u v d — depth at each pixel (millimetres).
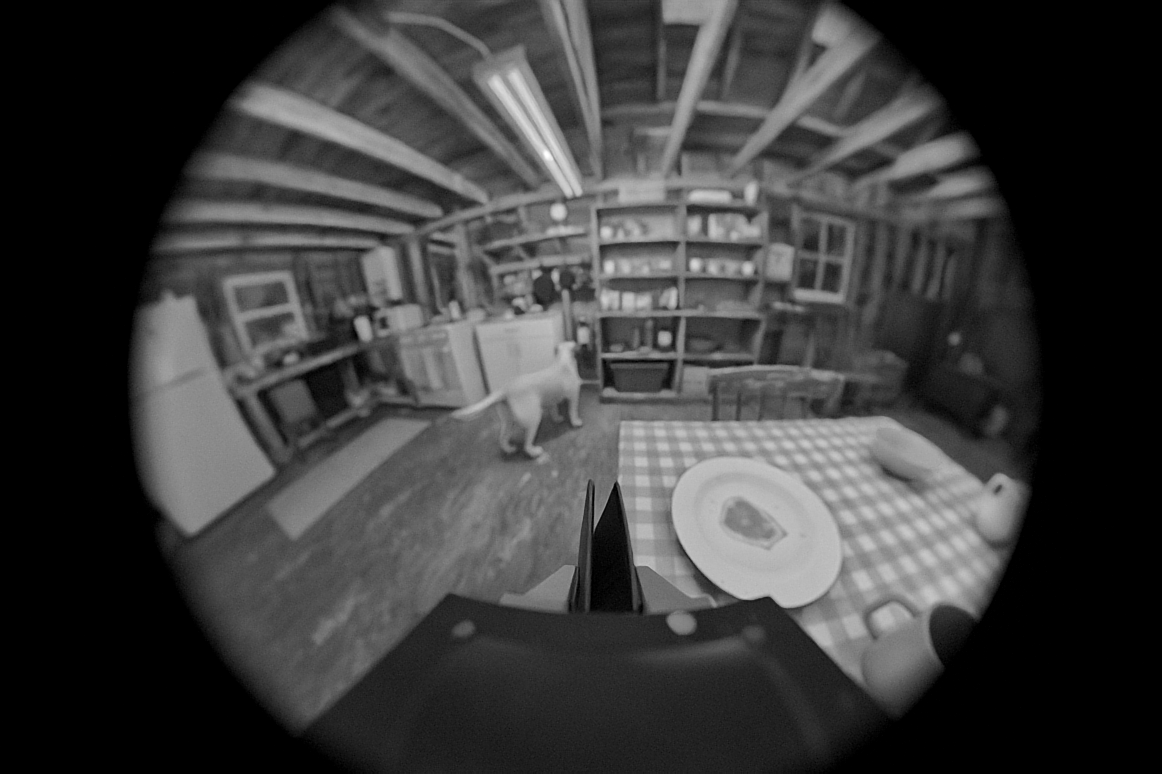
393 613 574
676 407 2038
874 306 1557
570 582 90
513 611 54
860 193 1191
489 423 1984
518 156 1311
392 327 2247
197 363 565
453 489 1255
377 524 958
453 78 558
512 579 781
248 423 1237
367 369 2761
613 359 2213
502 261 2286
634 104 1324
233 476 765
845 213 1302
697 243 1709
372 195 1189
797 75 726
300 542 727
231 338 1007
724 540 251
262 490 972
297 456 1430
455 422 2023
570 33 420
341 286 2241
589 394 2425
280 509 872
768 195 1456
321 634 399
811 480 308
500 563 846
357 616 517
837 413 1606
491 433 1832
